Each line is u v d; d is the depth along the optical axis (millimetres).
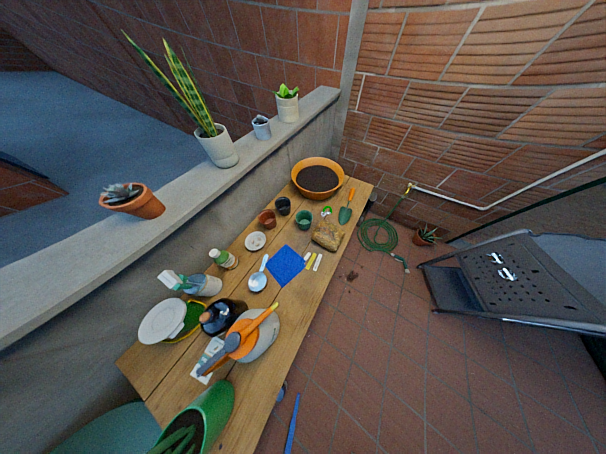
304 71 1185
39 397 454
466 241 1741
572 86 762
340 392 1084
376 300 1398
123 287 466
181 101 434
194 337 559
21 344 377
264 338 419
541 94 794
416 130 1090
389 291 1442
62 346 429
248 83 1510
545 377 1181
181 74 397
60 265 405
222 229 699
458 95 890
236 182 653
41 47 3494
